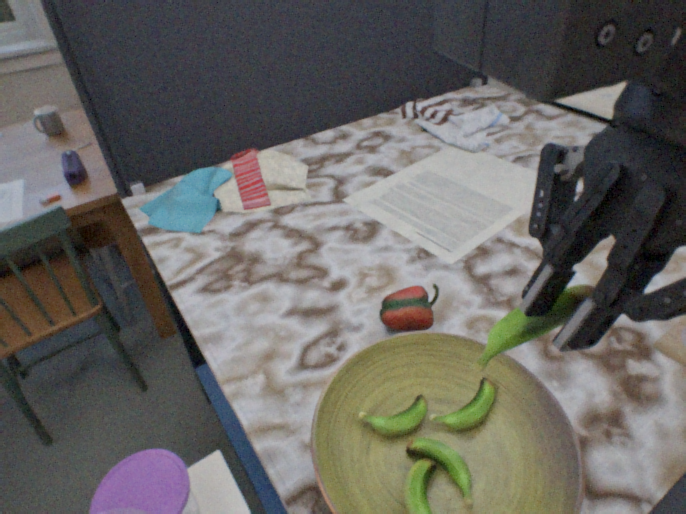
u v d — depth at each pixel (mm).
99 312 1499
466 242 947
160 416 1675
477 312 793
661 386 665
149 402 1724
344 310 809
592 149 251
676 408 637
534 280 287
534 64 130
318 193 1123
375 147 1308
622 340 733
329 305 820
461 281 856
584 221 248
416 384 655
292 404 665
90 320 2072
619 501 545
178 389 1764
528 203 1052
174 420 1660
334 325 782
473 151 1254
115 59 994
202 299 845
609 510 538
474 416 596
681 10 129
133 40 994
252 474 1261
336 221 1026
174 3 1001
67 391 1777
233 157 1211
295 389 685
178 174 1213
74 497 1460
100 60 979
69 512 1425
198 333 780
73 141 1809
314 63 1266
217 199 1056
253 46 1147
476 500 539
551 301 290
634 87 210
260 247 962
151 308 1843
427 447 572
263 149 1318
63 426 1659
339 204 1080
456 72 1590
